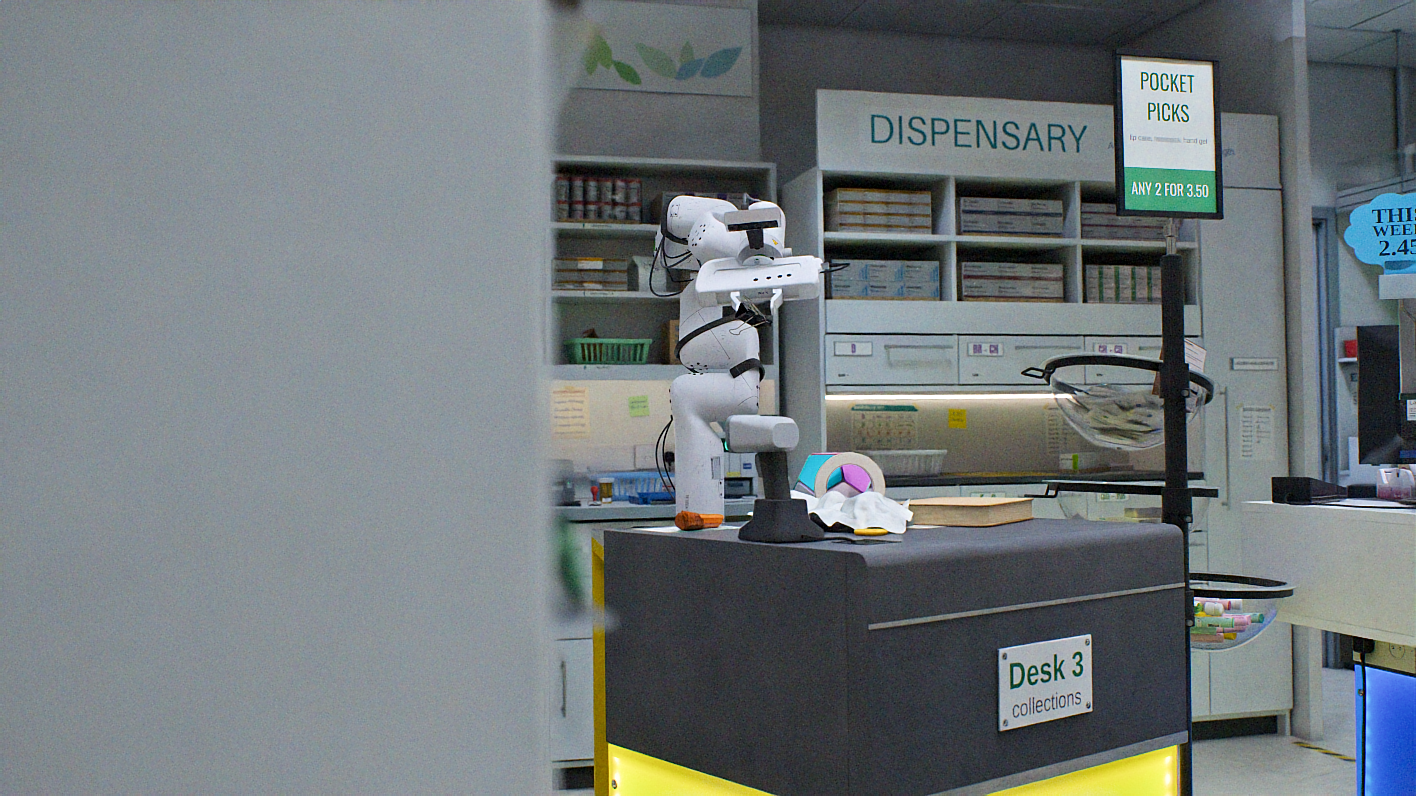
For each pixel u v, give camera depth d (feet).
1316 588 8.274
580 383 16.533
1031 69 19.980
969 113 15.637
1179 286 7.873
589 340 15.805
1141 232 16.299
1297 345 16.393
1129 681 6.606
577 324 16.551
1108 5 18.379
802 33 19.108
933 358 15.395
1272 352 16.517
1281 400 16.530
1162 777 6.803
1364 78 21.447
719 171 16.531
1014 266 15.869
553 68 1.709
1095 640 6.452
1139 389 16.045
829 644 5.731
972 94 19.730
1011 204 15.882
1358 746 9.143
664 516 14.590
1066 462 16.285
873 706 5.559
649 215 16.813
